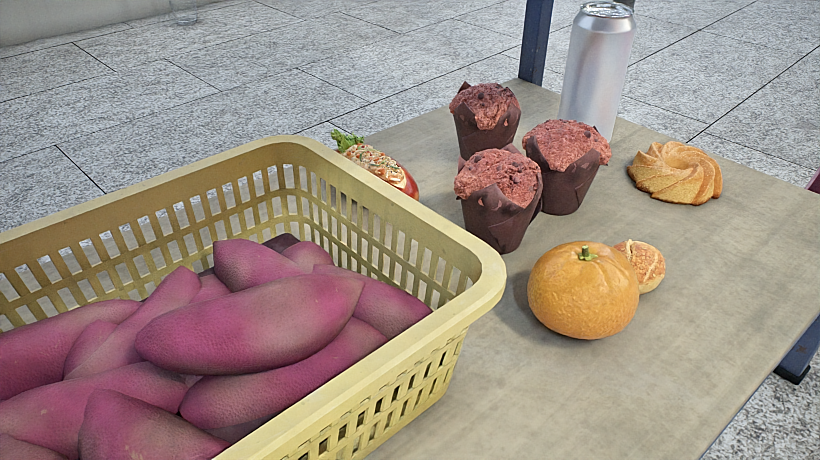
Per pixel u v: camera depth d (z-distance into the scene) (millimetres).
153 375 352
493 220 516
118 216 429
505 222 515
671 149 653
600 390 428
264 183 503
